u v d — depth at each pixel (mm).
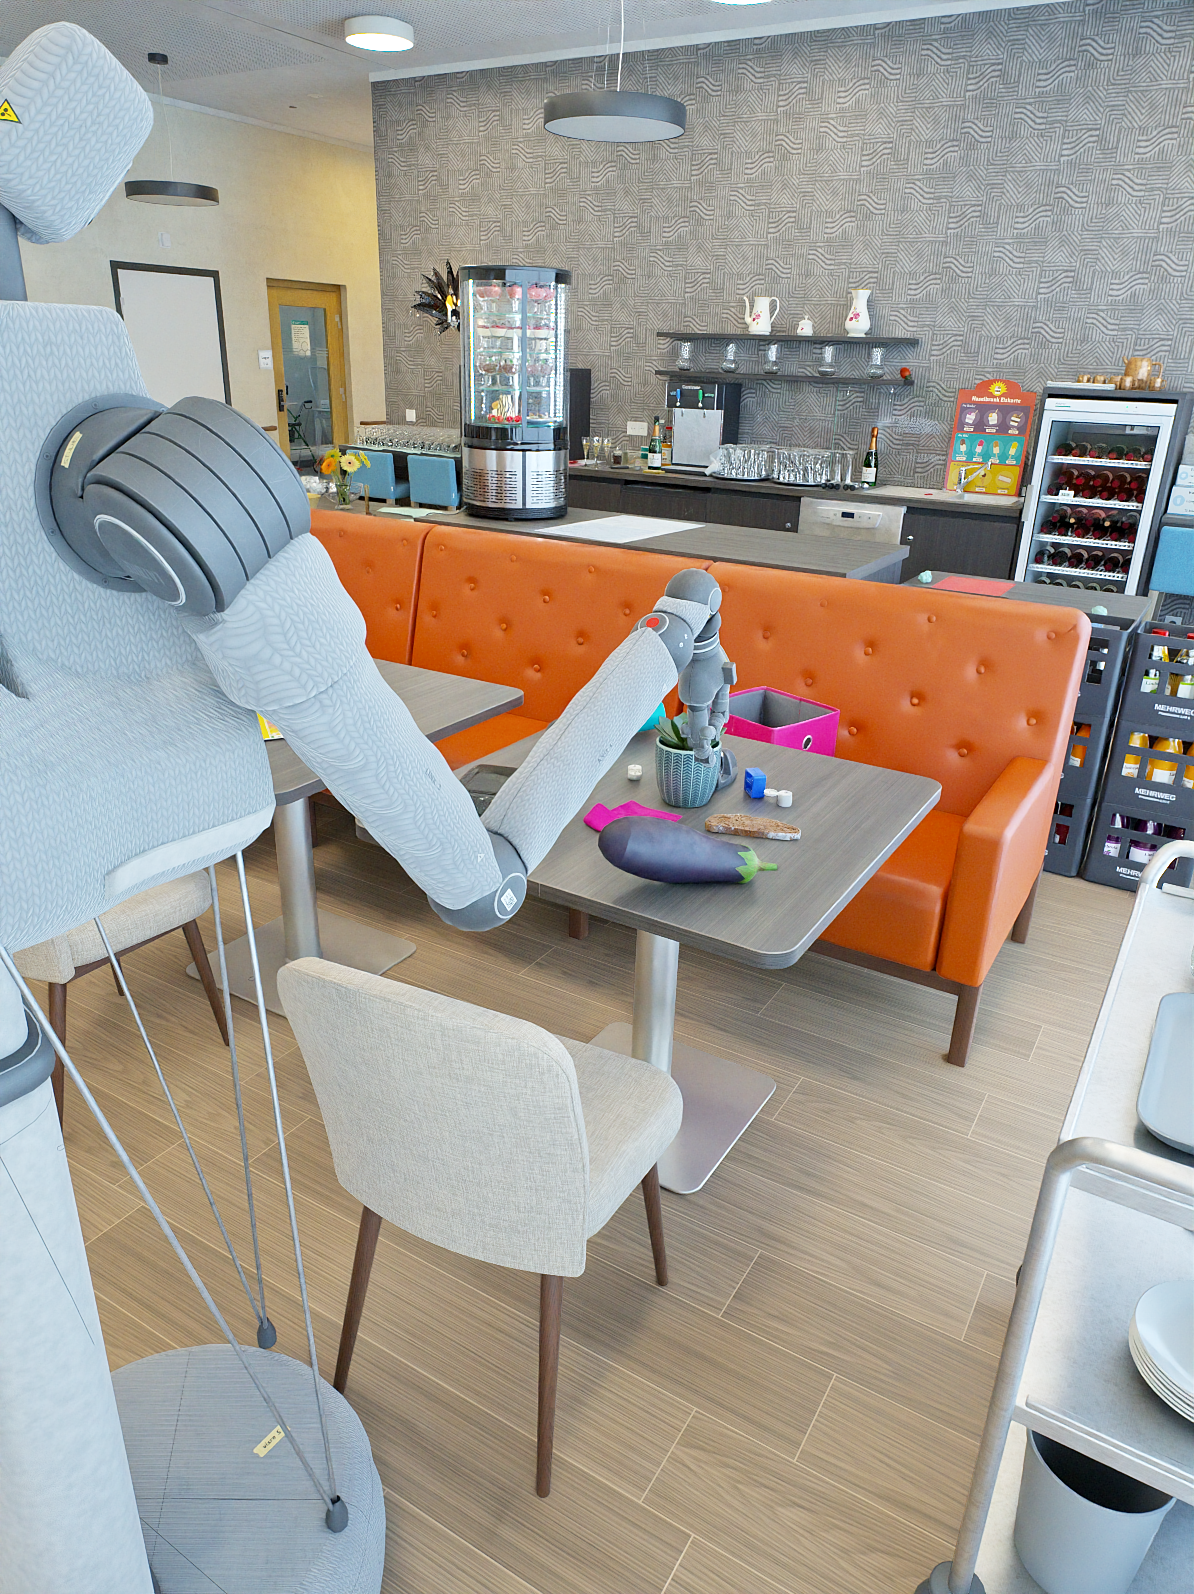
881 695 3039
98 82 861
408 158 7481
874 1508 1621
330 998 1372
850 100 5961
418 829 1102
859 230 6145
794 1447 1708
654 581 3360
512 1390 1786
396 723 1021
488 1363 1832
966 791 2951
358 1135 1551
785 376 6420
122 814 895
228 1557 1353
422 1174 1506
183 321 8924
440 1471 1654
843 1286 2007
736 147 6346
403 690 2841
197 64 7338
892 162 5951
